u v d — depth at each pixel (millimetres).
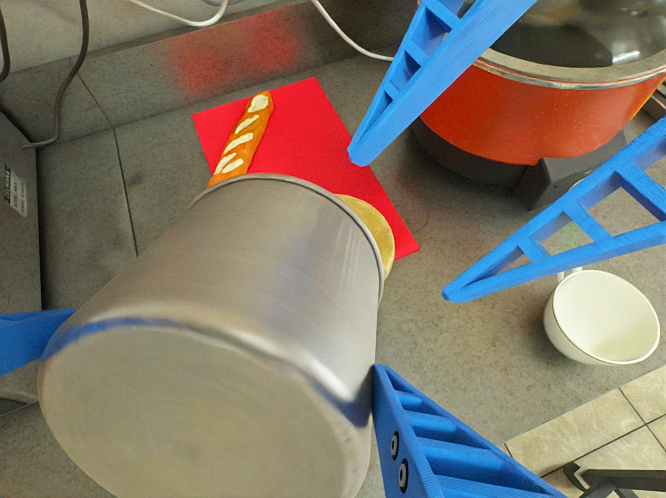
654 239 72
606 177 76
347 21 604
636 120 564
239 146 531
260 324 79
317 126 579
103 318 81
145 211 523
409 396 86
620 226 481
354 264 124
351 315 105
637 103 387
